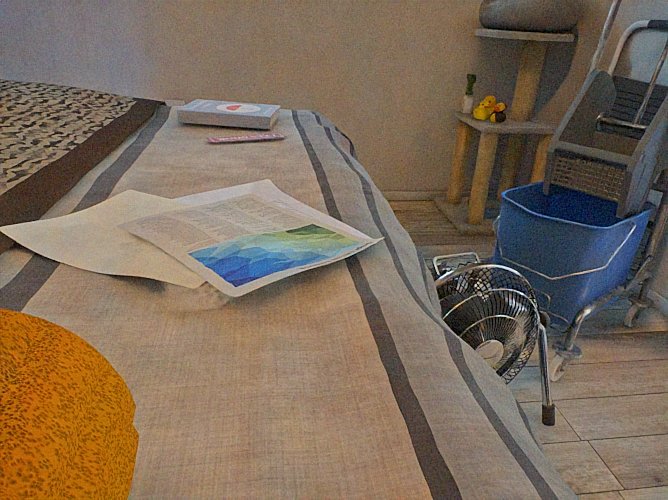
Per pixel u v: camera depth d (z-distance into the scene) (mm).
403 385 395
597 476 1050
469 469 317
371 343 445
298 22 2129
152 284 531
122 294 510
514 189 1442
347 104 2305
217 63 2153
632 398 1275
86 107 1176
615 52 1820
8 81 1254
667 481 1047
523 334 1065
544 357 1165
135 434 253
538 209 1565
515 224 1353
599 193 1479
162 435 348
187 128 1197
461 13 2206
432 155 2469
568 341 1288
